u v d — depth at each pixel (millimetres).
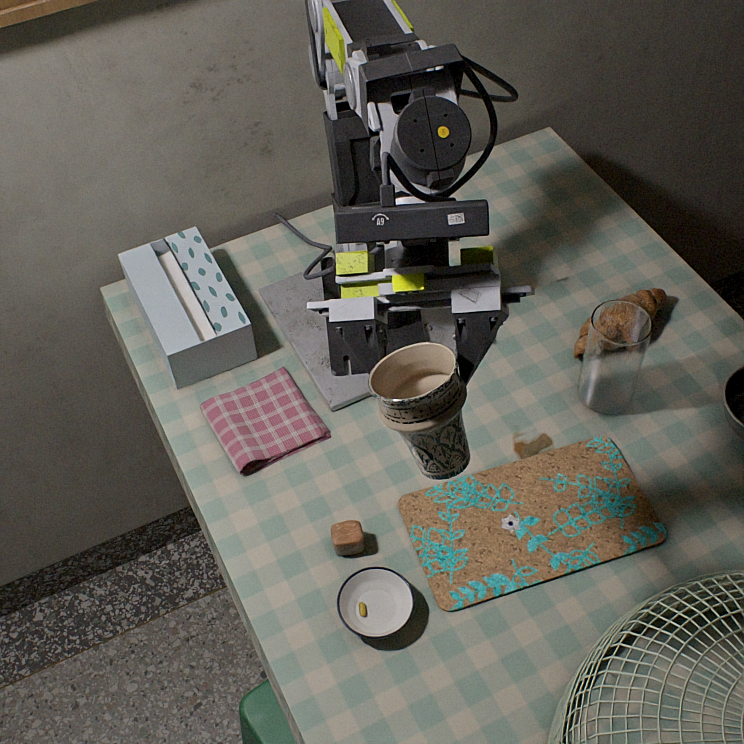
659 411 1250
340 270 883
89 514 1825
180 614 1915
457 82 855
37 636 1898
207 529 1179
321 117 1422
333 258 1443
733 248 2205
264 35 1285
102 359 1562
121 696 1818
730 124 1877
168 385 1306
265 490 1199
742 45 1731
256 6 1250
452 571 1117
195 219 1448
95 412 1640
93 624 1909
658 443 1220
